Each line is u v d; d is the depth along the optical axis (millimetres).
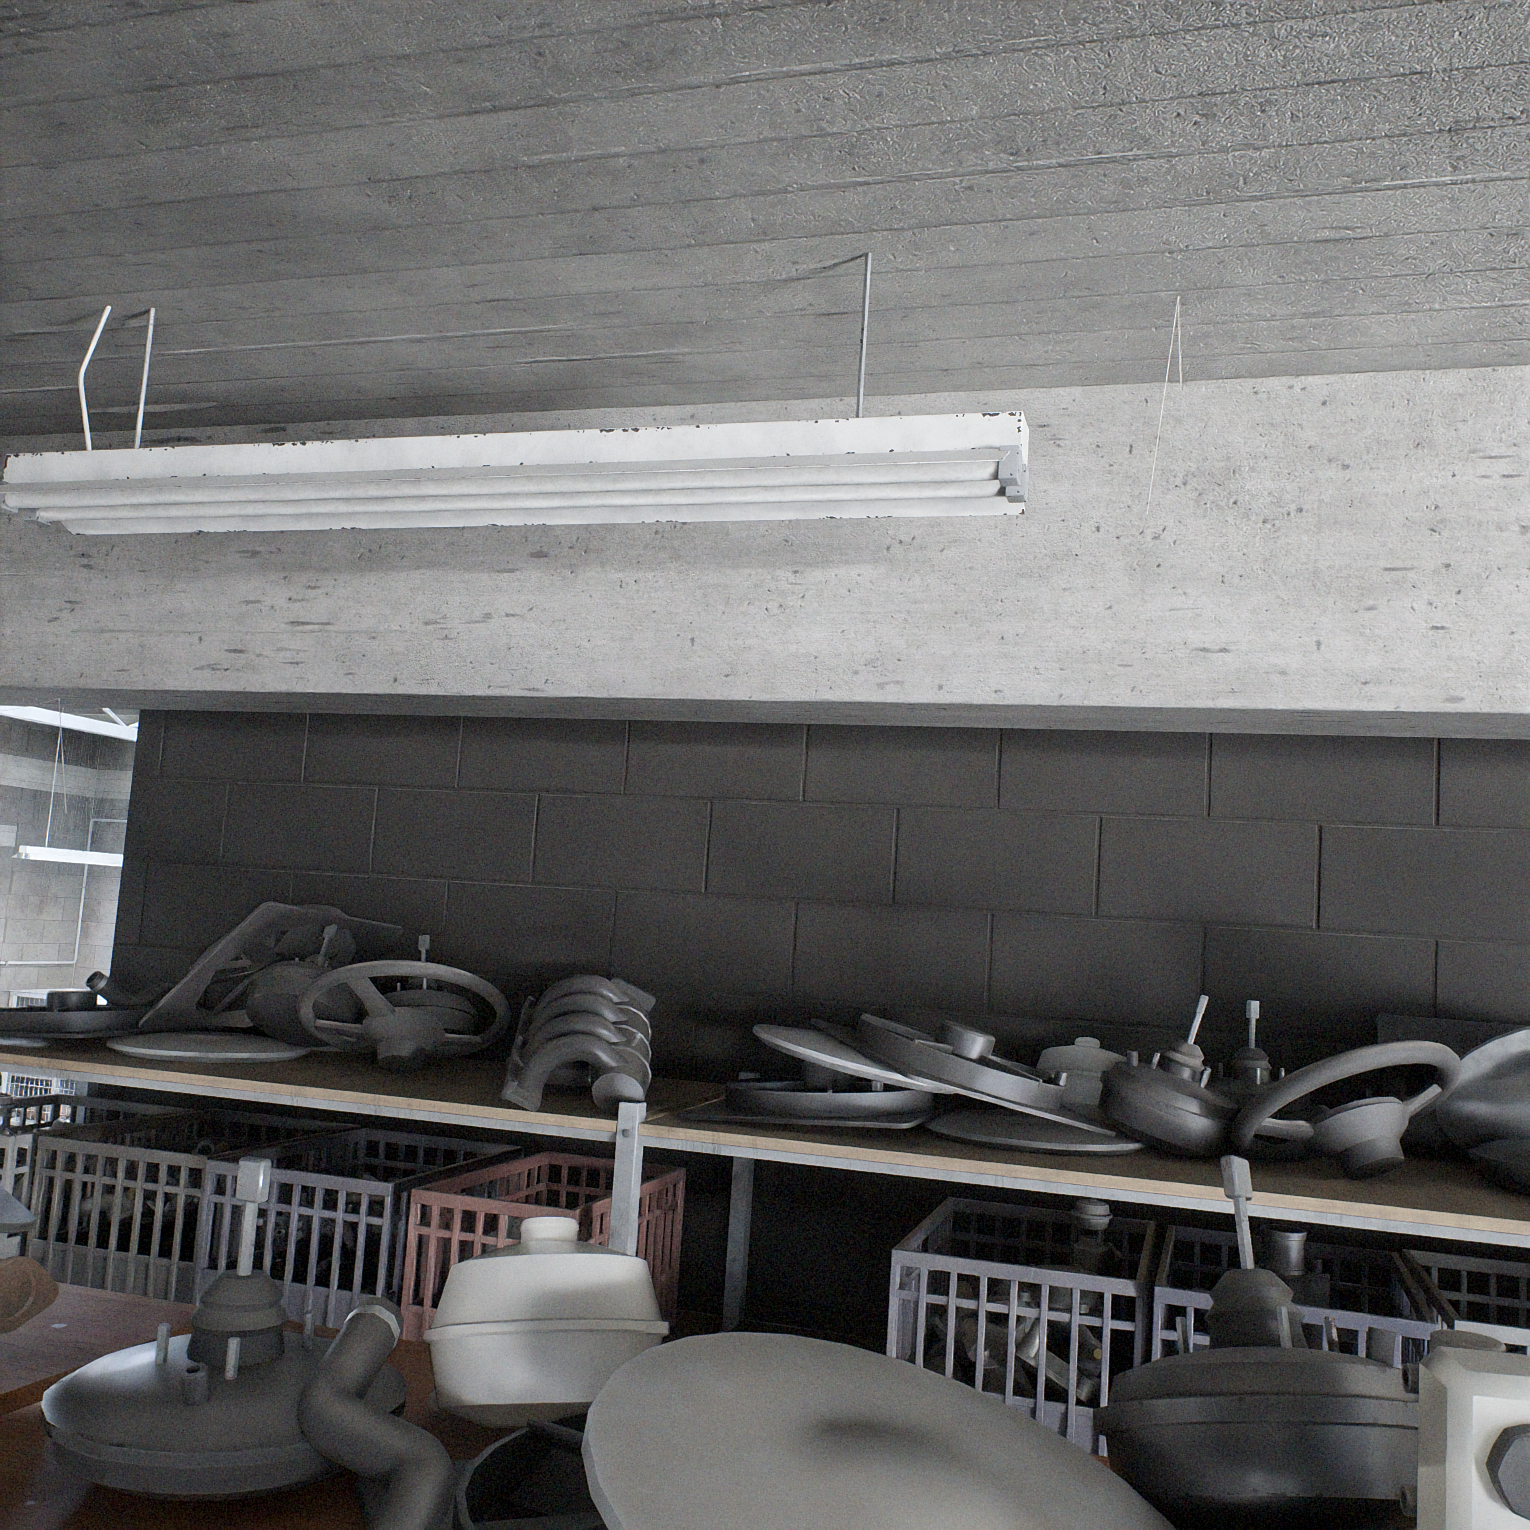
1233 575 2110
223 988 3311
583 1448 784
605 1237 2426
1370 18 1313
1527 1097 2267
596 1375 1044
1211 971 2696
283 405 2541
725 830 3007
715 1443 798
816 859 2943
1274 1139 2259
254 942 2872
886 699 2238
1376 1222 1959
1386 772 2651
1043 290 1901
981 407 2252
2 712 8921
